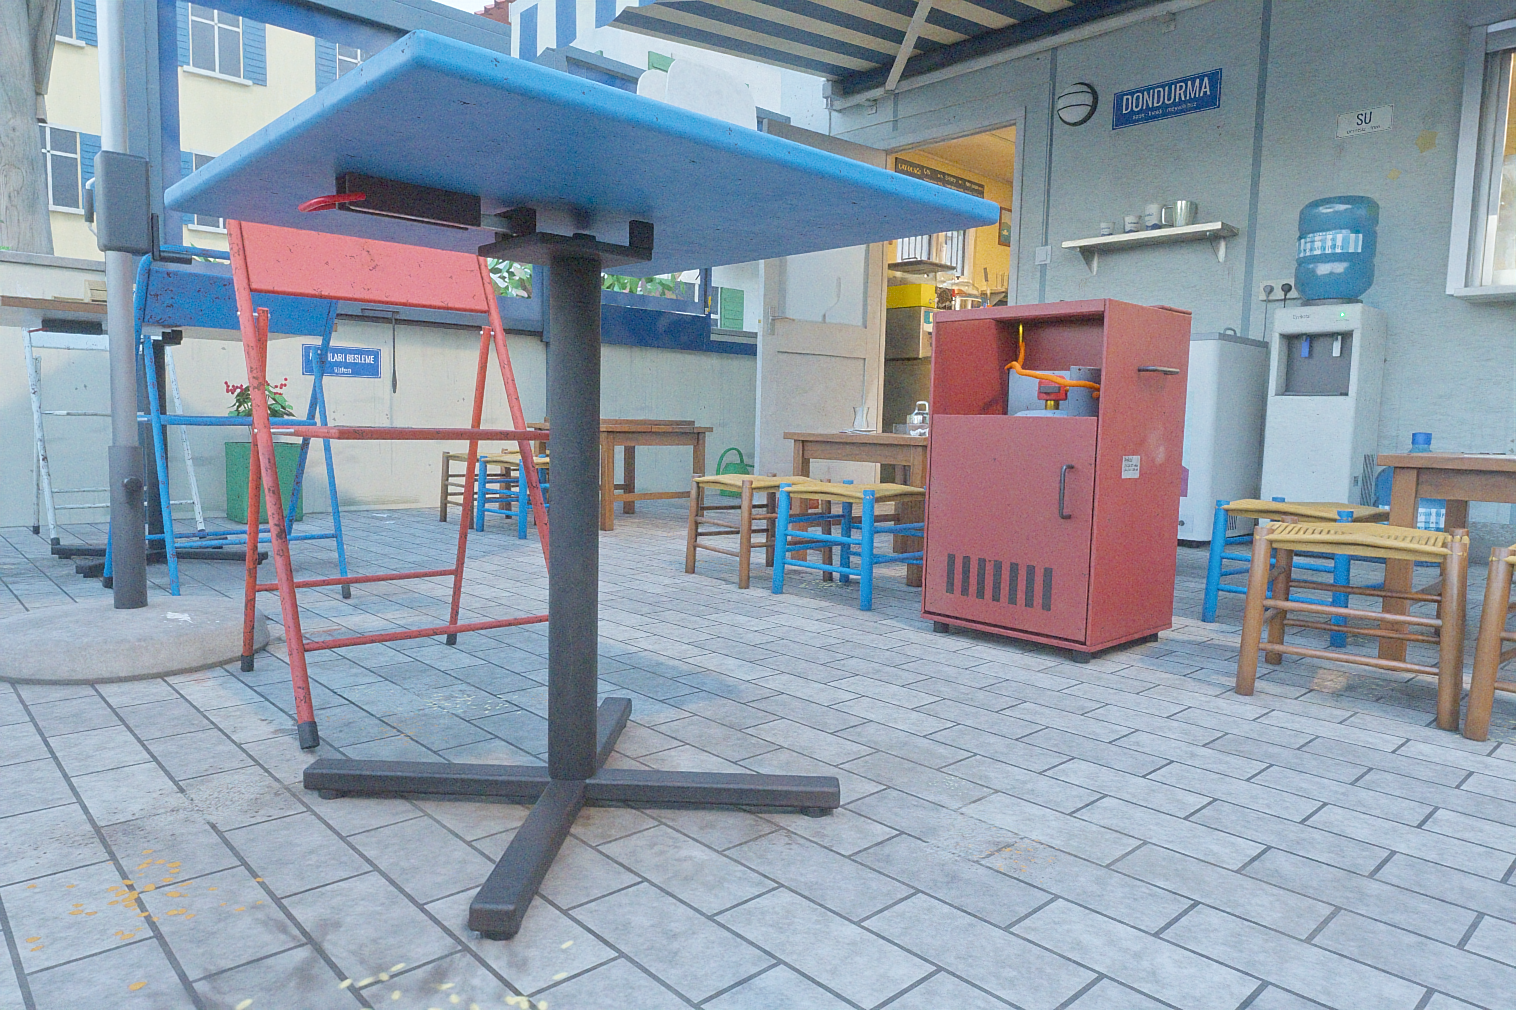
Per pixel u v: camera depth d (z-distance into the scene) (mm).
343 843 1074
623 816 1164
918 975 844
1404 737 1540
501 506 4744
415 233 1258
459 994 800
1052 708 1652
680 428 4241
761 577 2948
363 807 1172
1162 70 4443
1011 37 4866
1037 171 4926
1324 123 3971
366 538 3623
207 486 4155
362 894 962
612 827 1132
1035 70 4909
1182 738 1509
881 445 2931
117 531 1831
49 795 1185
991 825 1164
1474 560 3669
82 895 947
